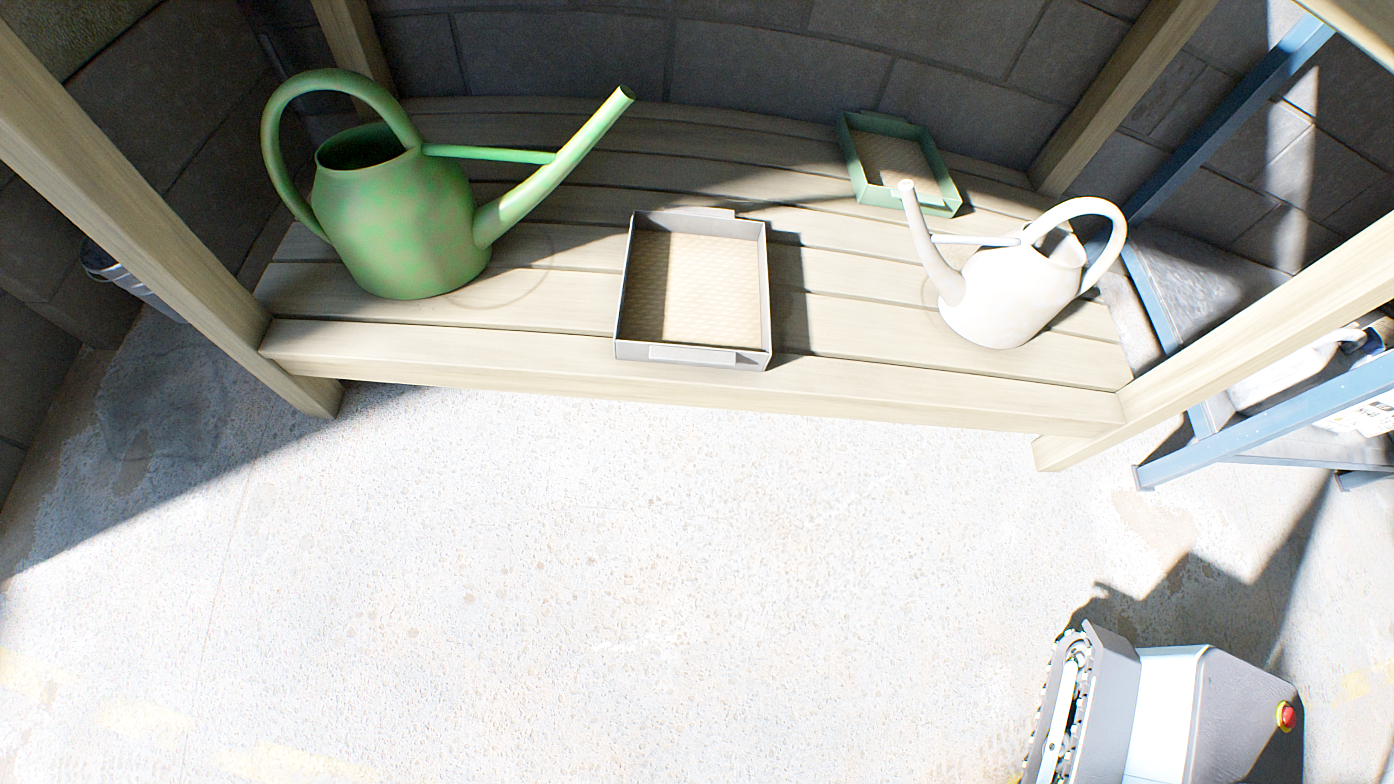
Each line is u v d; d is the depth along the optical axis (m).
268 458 0.734
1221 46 0.577
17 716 0.464
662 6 0.704
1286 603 0.782
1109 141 0.815
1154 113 0.731
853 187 0.796
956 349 0.672
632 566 0.735
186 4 0.446
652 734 0.632
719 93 0.857
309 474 0.733
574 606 0.701
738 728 0.646
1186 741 0.456
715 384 0.608
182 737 0.521
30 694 0.484
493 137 0.777
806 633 0.714
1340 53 0.507
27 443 0.653
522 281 0.648
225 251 0.636
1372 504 0.943
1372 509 0.935
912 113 0.852
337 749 0.563
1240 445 0.647
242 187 0.646
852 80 0.806
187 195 0.539
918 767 0.631
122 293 0.773
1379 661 0.724
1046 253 0.630
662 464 0.809
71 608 0.560
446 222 0.537
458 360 0.589
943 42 0.710
